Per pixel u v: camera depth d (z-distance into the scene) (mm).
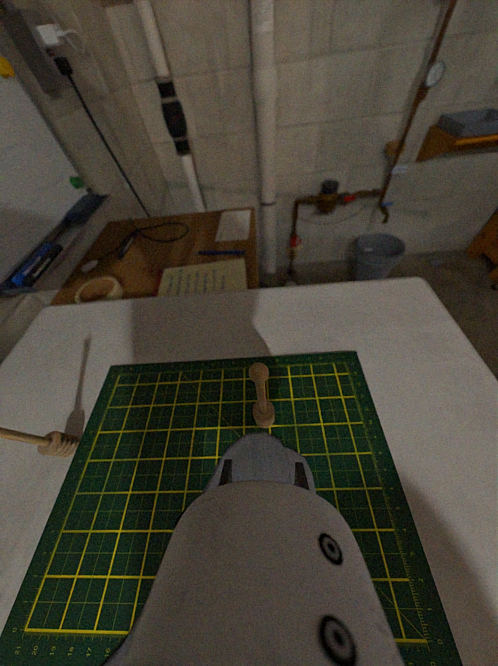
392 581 147
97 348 290
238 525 71
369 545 158
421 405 212
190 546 70
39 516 189
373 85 939
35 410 247
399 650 131
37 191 494
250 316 298
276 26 815
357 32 829
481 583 145
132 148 911
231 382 241
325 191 1167
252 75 865
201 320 302
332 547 68
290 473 185
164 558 74
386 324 270
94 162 691
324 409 215
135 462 203
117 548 169
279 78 921
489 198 1319
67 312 337
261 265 605
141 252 599
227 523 72
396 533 160
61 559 169
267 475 184
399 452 191
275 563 61
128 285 521
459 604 141
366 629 53
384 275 1359
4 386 269
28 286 421
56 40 486
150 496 187
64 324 322
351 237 1513
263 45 792
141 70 896
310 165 1170
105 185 734
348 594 58
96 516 182
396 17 803
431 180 1236
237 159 1144
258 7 730
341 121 1032
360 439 197
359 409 212
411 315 274
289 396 226
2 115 434
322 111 1002
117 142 814
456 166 1183
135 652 52
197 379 247
